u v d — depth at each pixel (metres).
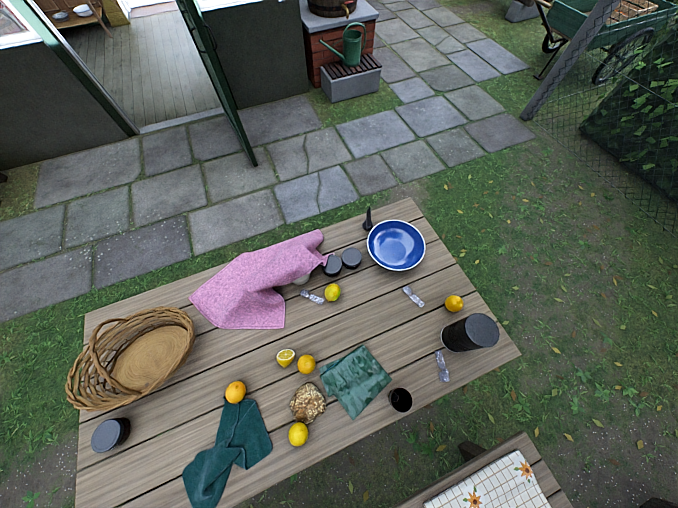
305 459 0.758
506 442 1.012
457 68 3.054
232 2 2.054
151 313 0.876
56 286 1.813
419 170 2.287
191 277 1.037
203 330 0.937
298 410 0.785
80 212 2.117
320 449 0.769
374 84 2.768
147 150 2.456
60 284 1.820
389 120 2.616
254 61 2.421
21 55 1.824
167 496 0.723
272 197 2.164
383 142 2.466
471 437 1.373
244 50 2.318
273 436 0.785
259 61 2.437
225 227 2.027
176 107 2.769
